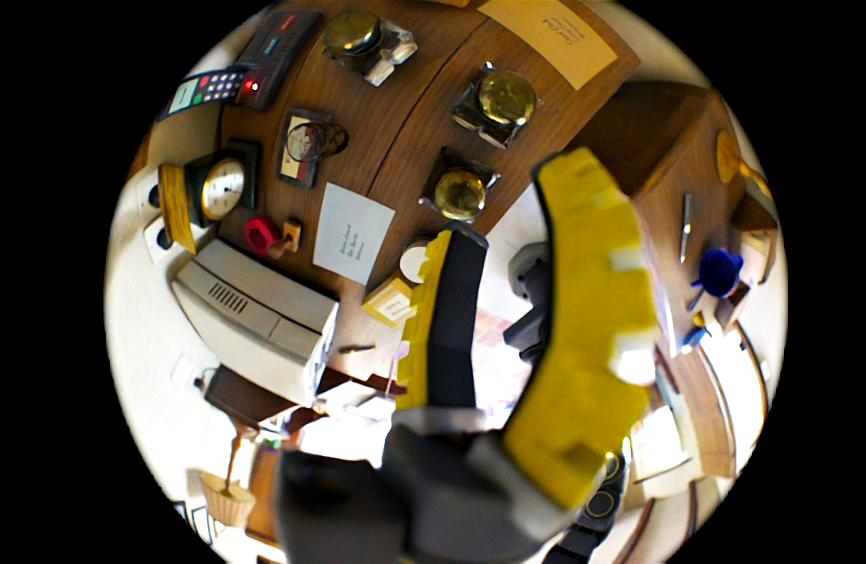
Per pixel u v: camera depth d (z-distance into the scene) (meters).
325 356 0.453
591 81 0.112
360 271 0.340
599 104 0.133
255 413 0.402
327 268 0.334
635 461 1.838
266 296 0.281
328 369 0.668
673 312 0.302
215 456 0.294
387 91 0.151
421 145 0.203
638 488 1.428
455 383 0.060
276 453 0.870
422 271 0.083
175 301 0.176
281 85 0.110
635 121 0.181
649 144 0.154
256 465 0.703
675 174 0.118
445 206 0.175
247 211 0.238
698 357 0.785
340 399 0.898
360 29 0.052
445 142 0.200
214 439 0.320
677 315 0.310
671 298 0.270
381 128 0.185
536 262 0.407
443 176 0.158
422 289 0.076
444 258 0.075
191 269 0.182
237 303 0.235
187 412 0.197
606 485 0.129
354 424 4.562
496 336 1.716
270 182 0.212
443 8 0.064
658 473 1.289
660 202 0.152
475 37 0.098
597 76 0.103
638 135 0.179
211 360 0.351
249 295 0.259
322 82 0.126
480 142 0.199
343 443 3.915
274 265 0.327
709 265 0.190
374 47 0.083
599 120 0.280
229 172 0.141
